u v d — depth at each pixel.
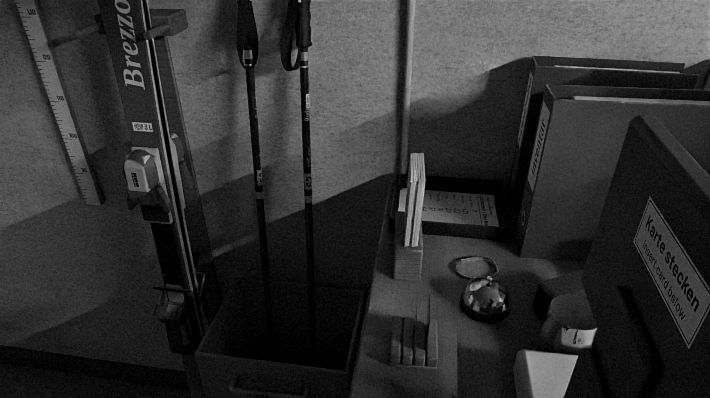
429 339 0.741
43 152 1.324
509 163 1.122
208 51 1.096
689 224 0.363
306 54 1.015
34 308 1.700
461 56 1.013
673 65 0.931
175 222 1.183
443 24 0.985
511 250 0.962
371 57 1.044
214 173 1.270
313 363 1.373
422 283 0.885
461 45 1.001
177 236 1.200
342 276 1.387
